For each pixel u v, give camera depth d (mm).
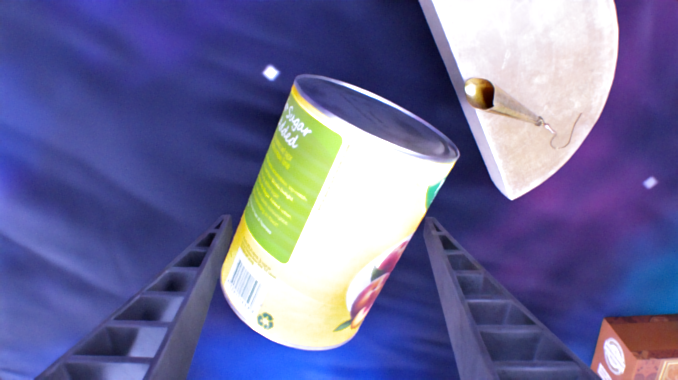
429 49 219
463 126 235
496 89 188
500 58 193
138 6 210
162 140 238
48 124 235
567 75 198
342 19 213
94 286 278
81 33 215
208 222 259
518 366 122
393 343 297
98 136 237
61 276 275
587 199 253
